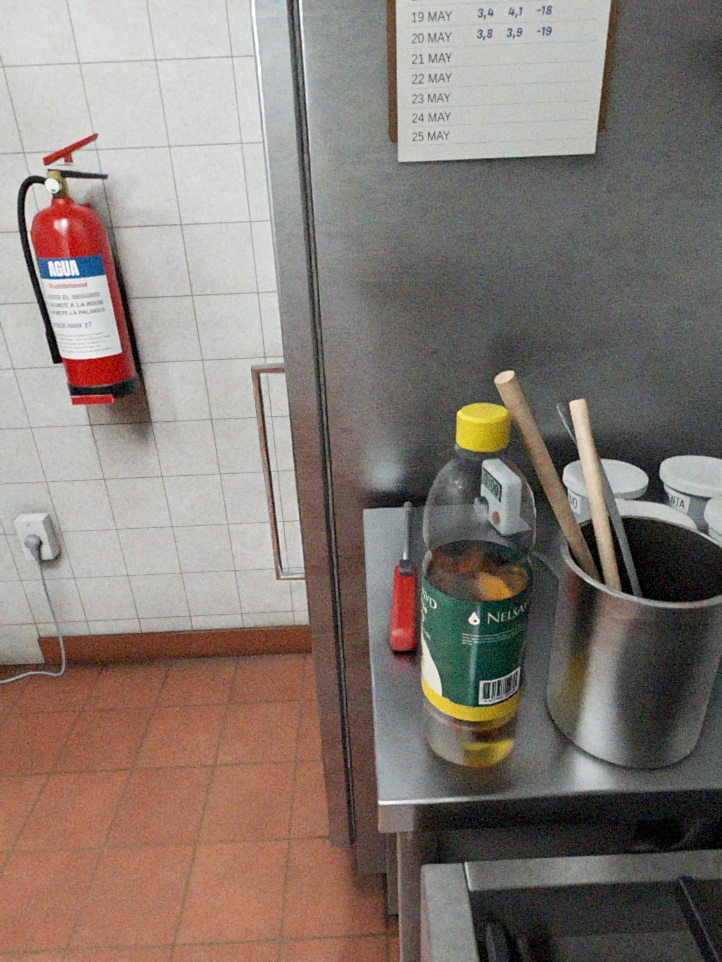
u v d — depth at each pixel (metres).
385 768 0.470
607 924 0.438
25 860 1.335
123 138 1.291
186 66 1.240
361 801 1.138
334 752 1.081
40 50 1.222
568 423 0.503
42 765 1.554
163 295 1.430
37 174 1.316
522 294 0.751
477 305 0.755
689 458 0.789
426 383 0.796
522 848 0.518
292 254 0.725
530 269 0.738
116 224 1.362
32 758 1.575
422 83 0.639
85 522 1.683
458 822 0.455
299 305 0.750
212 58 1.235
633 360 0.790
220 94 1.262
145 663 1.870
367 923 1.195
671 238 0.727
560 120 0.657
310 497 0.864
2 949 1.180
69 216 1.218
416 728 0.502
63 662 1.801
